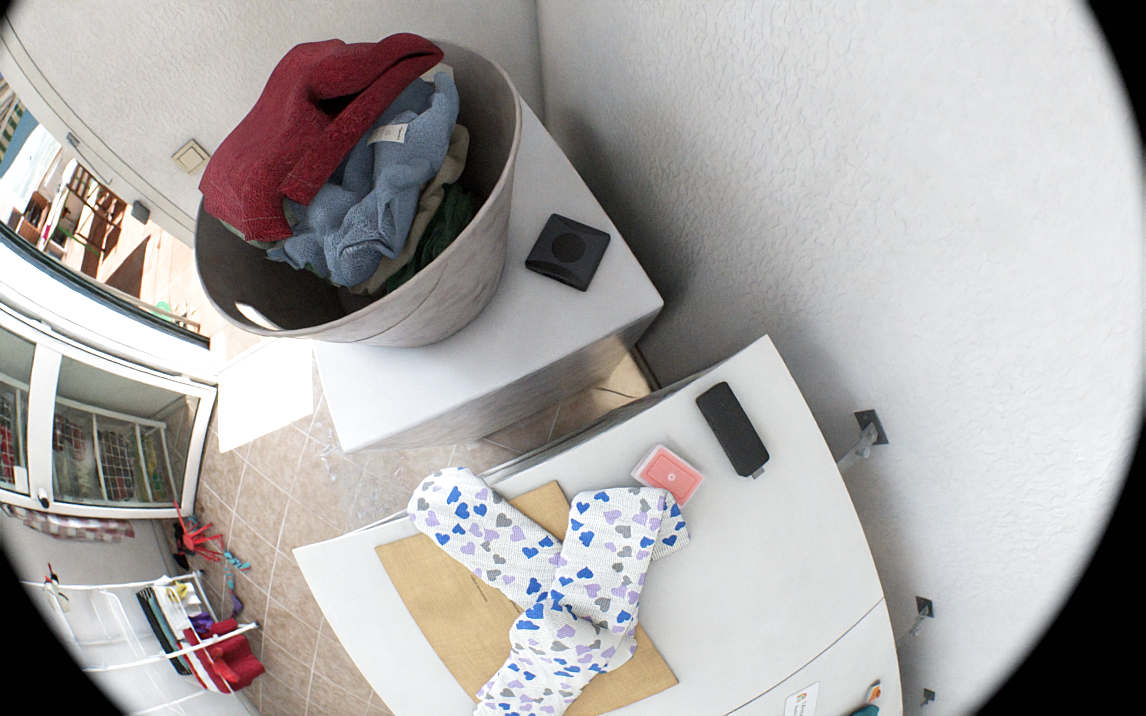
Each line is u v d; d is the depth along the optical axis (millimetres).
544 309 590
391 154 334
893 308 292
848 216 316
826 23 222
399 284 514
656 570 284
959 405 214
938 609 180
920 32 140
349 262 319
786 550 275
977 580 125
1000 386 158
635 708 209
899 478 316
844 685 162
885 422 337
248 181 248
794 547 275
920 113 182
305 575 279
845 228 326
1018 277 130
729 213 526
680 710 201
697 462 324
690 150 543
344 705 745
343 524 1165
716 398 332
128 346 852
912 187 223
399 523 311
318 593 271
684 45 422
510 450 1283
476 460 1272
